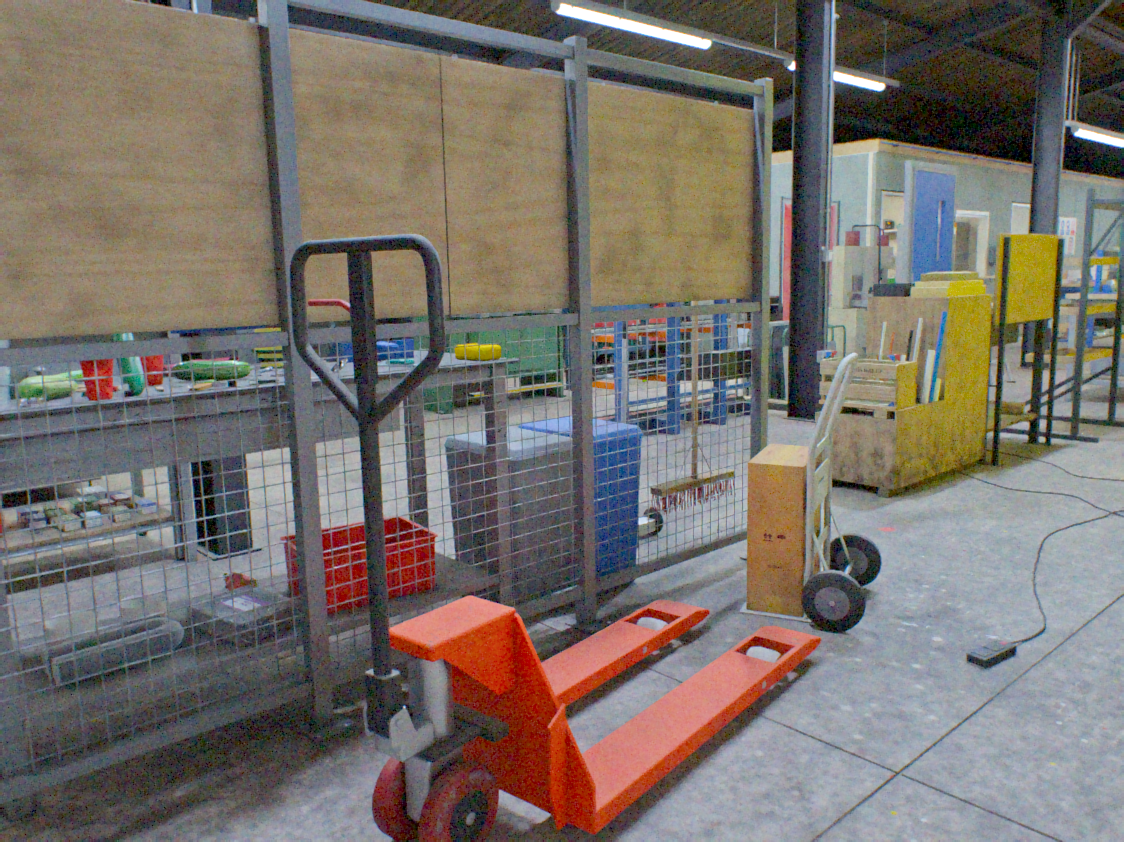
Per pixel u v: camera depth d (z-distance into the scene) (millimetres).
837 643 2763
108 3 1849
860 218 10682
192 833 1881
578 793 1795
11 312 1789
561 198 2740
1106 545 3661
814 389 6804
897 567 3449
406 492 4830
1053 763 2073
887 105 13426
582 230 2745
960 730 2229
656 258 3057
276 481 5164
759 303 3413
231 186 2058
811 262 6692
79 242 1858
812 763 2095
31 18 1761
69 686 2092
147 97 1918
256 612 2371
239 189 2071
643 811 1923
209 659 2225
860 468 4578
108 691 2062
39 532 3478
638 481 3072
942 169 8001
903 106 13672
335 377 1638
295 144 2099
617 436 2979
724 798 1964
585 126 2709
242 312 2106
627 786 1872
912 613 2988
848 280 8288
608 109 2835
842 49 10770
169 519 3681
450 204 2468
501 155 2569
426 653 1677
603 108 2820
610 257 2908
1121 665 2569
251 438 2259
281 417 2307
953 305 4686
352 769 2113
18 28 1748
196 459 2171
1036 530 3888
